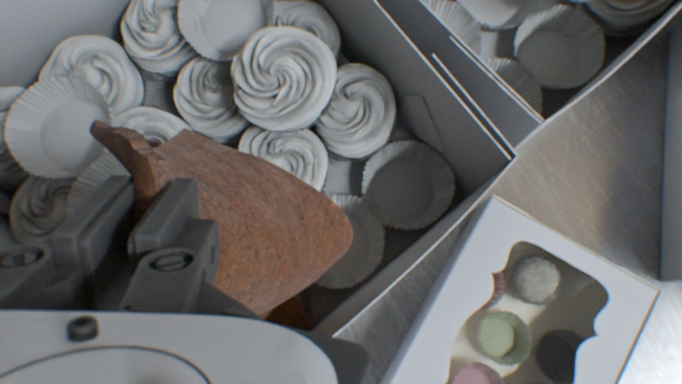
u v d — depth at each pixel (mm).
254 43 348
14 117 364
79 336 83
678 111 422
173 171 194
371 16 350
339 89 390
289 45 347
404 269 311
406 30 377
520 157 429
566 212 421
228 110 379
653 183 427
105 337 85
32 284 116
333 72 348
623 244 417
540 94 439
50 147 376
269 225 221
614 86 442
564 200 423
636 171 429
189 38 383
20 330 86
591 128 435
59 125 378
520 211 378
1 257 123
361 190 420
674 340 404
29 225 366
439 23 338
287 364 82
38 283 118
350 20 383
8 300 109
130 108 406
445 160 405
